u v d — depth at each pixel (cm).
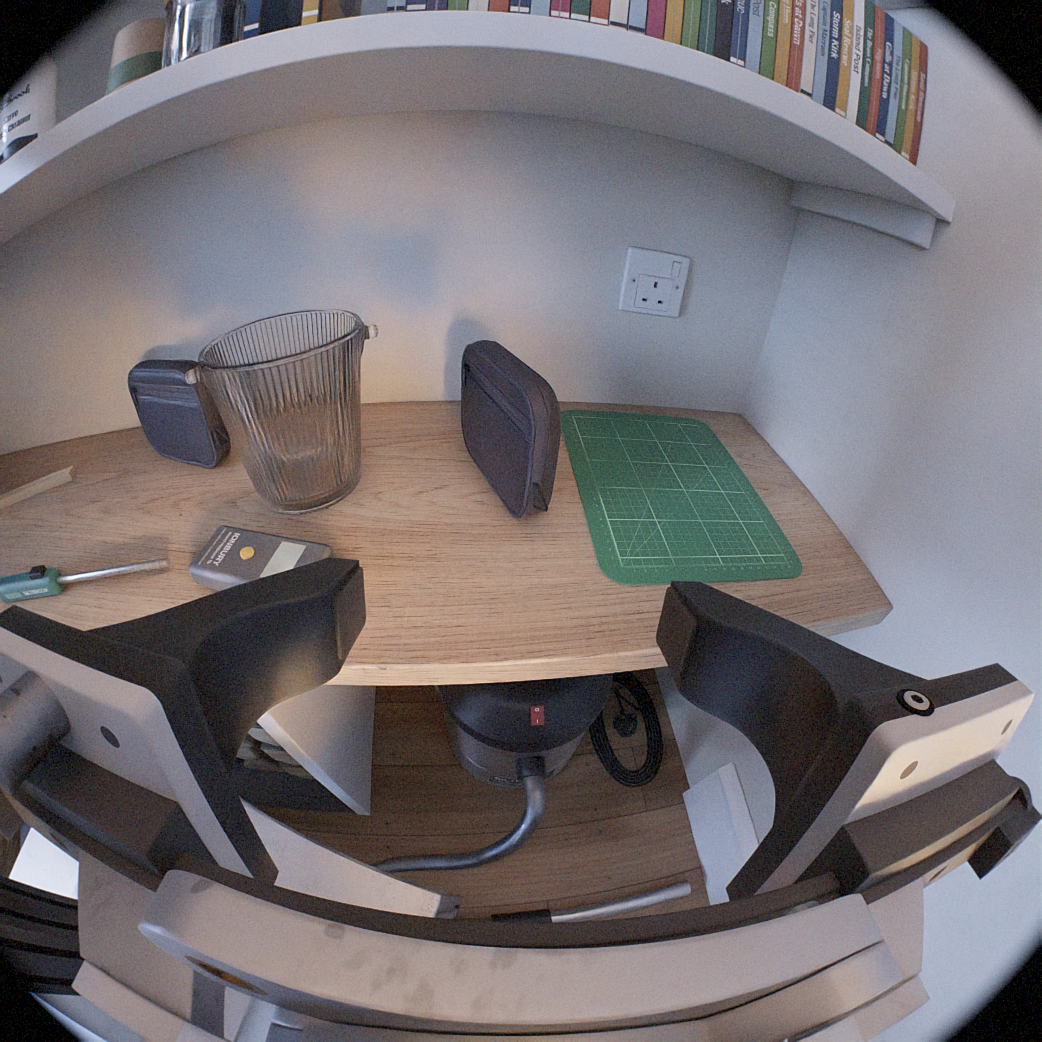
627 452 50.9
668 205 42.1
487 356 37.0
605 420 56.3
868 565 39.5
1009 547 21.4
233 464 45.1
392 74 19.4
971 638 25.0
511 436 36.7
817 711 6.0
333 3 14.3
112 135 13.7
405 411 55.2
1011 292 16.9
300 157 33.7
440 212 41.3
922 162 20.3
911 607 33.0
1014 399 19.5
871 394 37.3
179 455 44.3
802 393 49.1
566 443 51.2
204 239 37.3
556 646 31.4
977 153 13.5
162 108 13.5
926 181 18.3
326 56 14.0
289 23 15.8
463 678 31.0
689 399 61.6
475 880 63.2
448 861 62.2
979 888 14.9
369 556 36.5
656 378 58.9
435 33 14.1
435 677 30.6
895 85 15.4
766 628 8.0
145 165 27.0
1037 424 17.5
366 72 18.2
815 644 7.2
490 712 57.8
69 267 32.4
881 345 34.5
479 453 44.8
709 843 63.7
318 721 51.4
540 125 35.0
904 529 34.3
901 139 19.6
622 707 90.1
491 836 69.8
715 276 48.6
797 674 6.8
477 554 37.6
